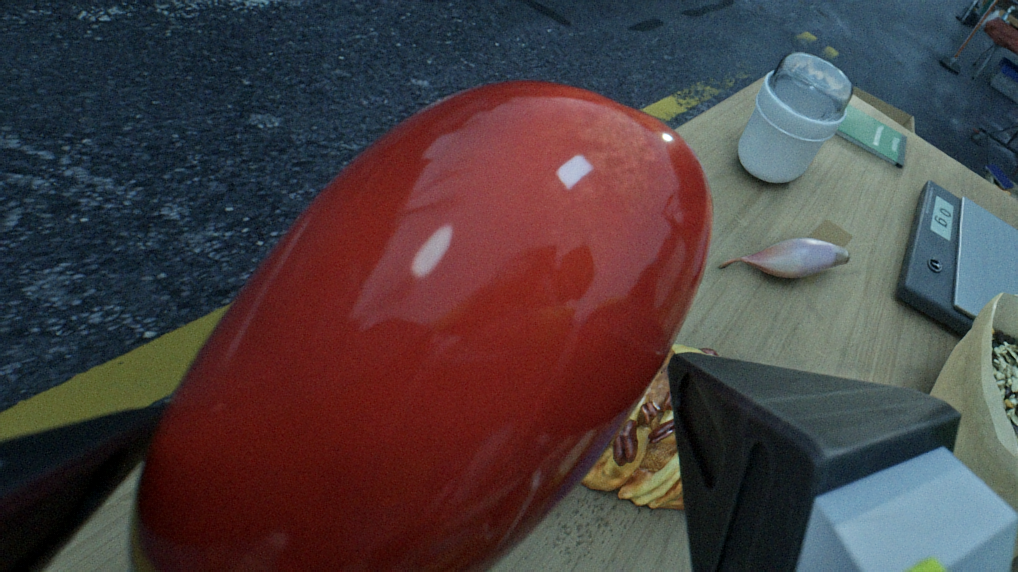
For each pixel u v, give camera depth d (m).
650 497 0.247
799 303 0.413
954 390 0.347
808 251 0.417
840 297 0.446
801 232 0.485
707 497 0.062
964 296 0.497
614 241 0.057
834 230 0.517
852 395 0.068
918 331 0.470
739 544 0.055
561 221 0.053
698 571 0.058
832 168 0.613
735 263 0.407
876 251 0.531
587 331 0.054
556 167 0.055
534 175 0.053
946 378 0.370
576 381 0.054
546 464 0.053
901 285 0.479
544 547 0.219
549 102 0.061
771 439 0.055
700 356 0.087
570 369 0.053
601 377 0.057
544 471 0.053
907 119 2.260
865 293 0.469
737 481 0.058
